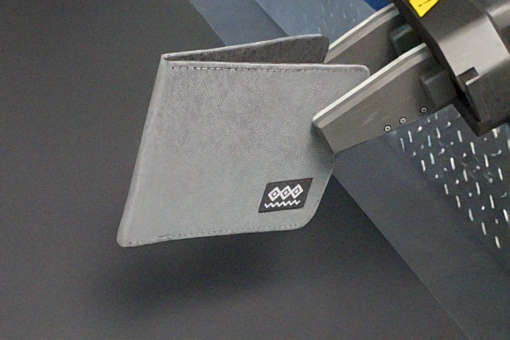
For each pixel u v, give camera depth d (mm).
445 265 1719
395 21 414
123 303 492
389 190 1927
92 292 499
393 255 533
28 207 564
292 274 516
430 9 374
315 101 391
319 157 418
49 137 635
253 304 494
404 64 378
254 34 2573
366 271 520
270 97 377
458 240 1786
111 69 725
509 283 1679
